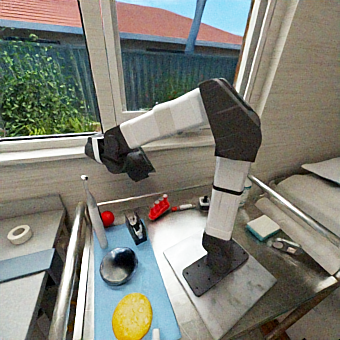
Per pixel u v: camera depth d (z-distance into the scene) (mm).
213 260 391
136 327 338
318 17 562
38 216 570
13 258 435
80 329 358
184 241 517
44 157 492
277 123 753
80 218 469
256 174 898
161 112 285
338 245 433
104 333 338
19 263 425
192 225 585
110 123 560
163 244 517
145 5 443
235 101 214
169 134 300
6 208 538
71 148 545
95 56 458
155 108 289
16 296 370
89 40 437
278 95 675
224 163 272
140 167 495
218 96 218
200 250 493
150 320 350
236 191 296
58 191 584
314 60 644
